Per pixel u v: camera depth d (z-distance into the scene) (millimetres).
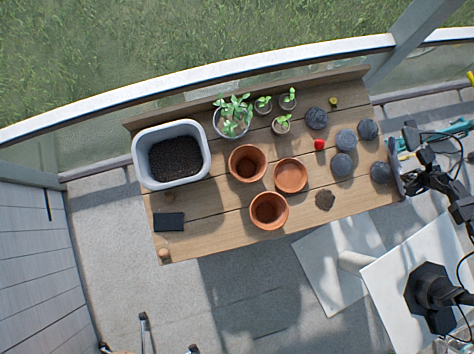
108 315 1803
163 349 1778
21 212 1390
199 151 1037
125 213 1880
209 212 1034
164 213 1026
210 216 1087
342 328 1786
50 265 1528
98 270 1838
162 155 1044
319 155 1054
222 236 1024
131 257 1848
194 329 1794
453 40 987
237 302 1814
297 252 1835
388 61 1069
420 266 985
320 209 1029
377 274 993
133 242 1859
